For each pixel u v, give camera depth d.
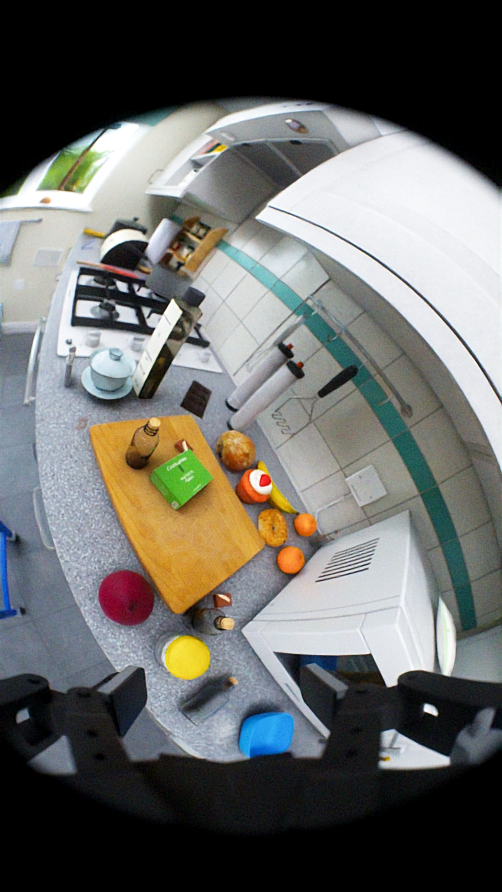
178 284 0.598
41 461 0.233
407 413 0.401
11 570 0.526
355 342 0.436
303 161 0.158
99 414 0.338
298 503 0.619
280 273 0.530
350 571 0.326
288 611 0.302
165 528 0.313
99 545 0.250
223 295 0.685
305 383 0.572
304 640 0.225
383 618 0.171
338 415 0.533
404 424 0.434
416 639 0.165
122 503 0.284
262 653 0.284
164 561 0.286
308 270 0.476
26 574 0.578
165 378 0.503
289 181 0.298
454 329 0.135
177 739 0.355
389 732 0.141
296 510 0.596
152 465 0.349
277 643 0.257
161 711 0.165
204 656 0.211
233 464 0.477
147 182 0.450
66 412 0.291
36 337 0.423
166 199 0.660
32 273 0.577
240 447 0.474
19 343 0.876
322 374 0.537
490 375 0.122
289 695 0.268
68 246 0.606
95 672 0.553
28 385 0.377
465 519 0.361
